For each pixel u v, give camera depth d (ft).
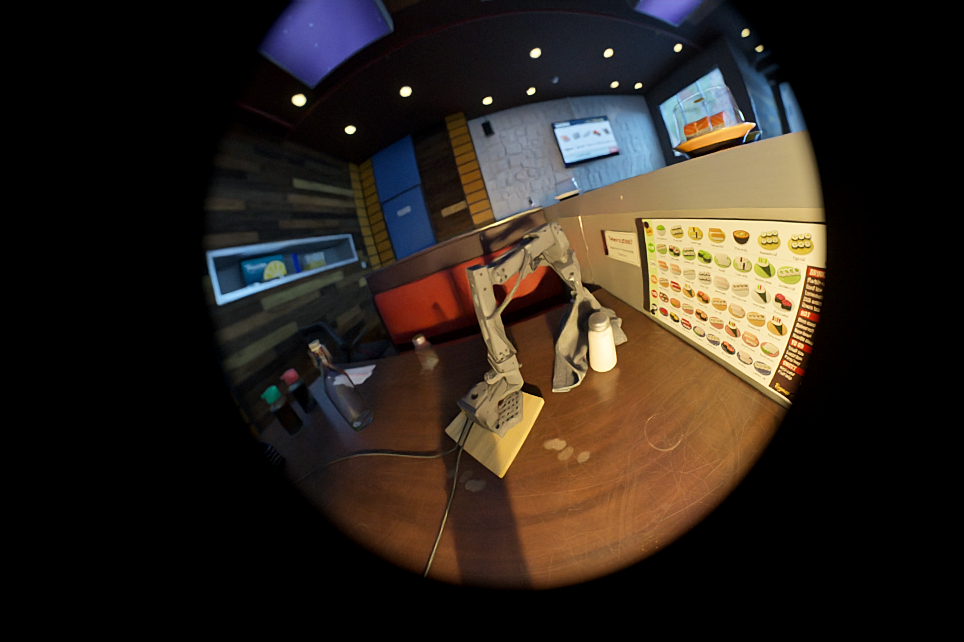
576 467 0.443
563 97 9.336
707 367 0.507
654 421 0.468
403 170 8.225
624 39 4.574
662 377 0.641
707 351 0.591
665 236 0.822
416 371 1.410
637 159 10.341
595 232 1.784
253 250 1.894
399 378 1.329
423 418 0.870
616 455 0.422
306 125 3.365
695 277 0.646
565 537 0.193
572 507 0.292
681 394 0.495
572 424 0.653
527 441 0.636
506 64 5.736
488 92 7.297
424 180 8.428
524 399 0.866
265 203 2.376
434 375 1.318
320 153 4.946
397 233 8.574
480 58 5.038
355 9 1.244
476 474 0.501
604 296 1.671
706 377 0.470
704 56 3.933
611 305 1.482
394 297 3.264
